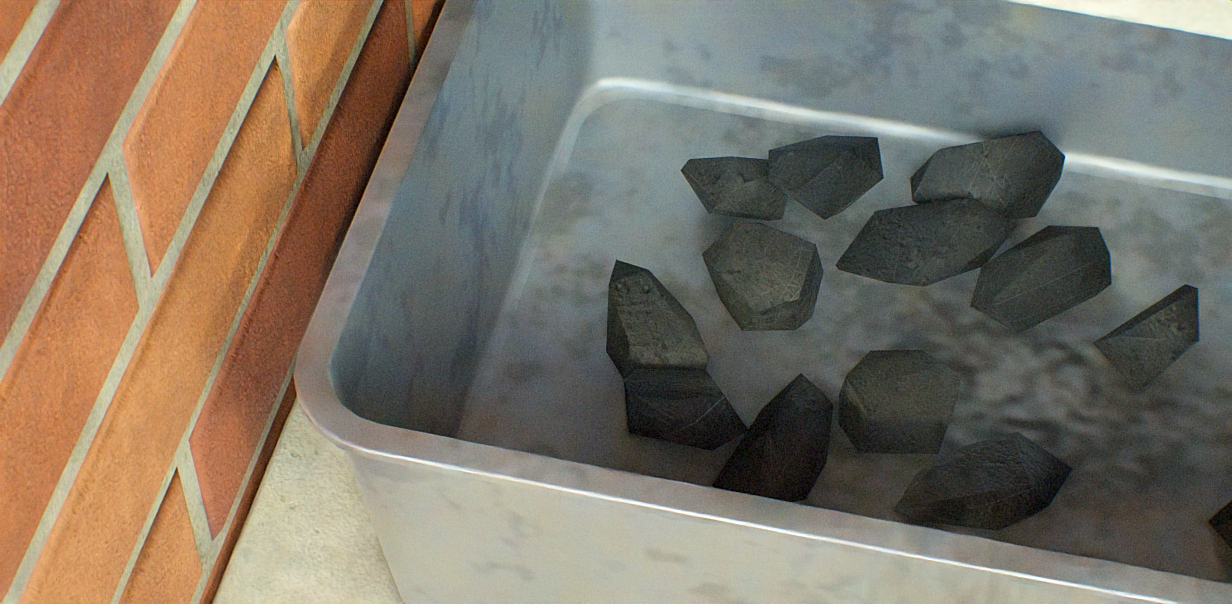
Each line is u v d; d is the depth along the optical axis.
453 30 0.838
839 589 0.736
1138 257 0.936
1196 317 0.887
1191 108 0.938
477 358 0.899
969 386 0.895
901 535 0.699
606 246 0.942
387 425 0.727
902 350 0.882
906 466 0.872
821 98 0.980
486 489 0.738
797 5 0.951
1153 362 0.886
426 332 0.836
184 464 0.800
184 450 0.798
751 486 0.849
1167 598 0.683
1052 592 0.708
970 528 0.853
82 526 0.706
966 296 0.924
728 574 0.745
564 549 0.757
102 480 0.716
